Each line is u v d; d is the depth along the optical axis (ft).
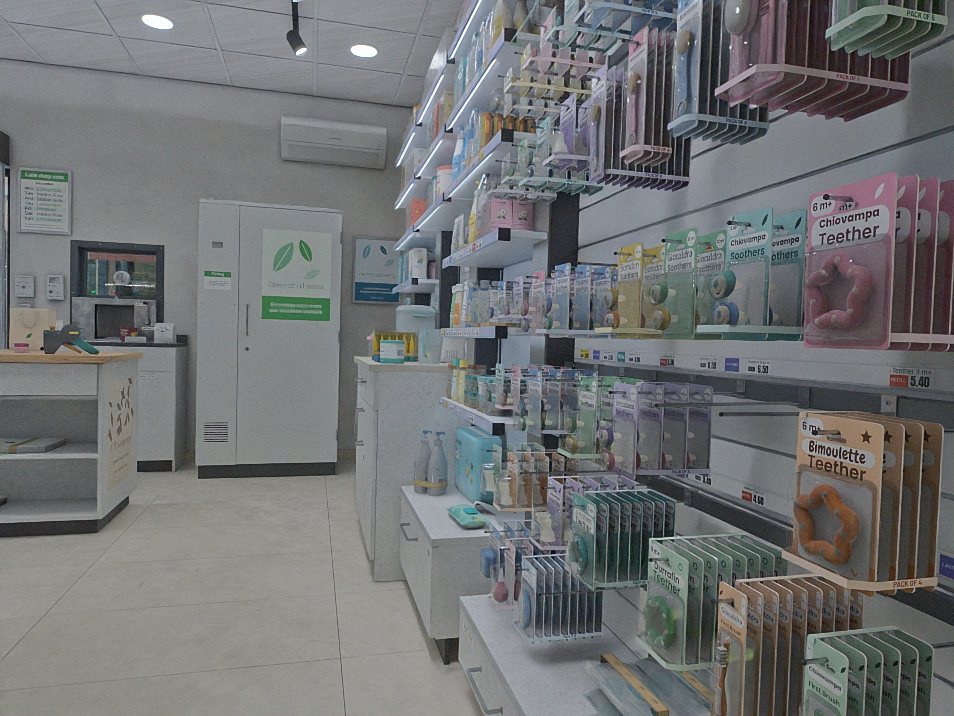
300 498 12.695
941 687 2.518
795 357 3.313
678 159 3.844
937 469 1.909
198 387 13.923
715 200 4.002
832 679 1.999
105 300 15.073
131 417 11.647
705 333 2.807
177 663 6.269
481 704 4.651
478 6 7.040
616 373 5.008
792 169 3.360
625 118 3.753
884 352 2.798
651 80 3.256
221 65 14.598
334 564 9.097
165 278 15.613
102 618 7.195
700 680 3.668
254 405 14.232
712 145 4.043
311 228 14.380
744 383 3.511
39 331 11.103
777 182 3.471
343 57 13.984
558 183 4.732
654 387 3.361
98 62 14.618
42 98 14.795
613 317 3.280
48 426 10.848
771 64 2.264
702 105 2.820
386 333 9.729
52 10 12.278
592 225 5.770
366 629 7.111
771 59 2.298
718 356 3.919
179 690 5.800
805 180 3.269
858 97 2.511
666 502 3.910
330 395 14.641
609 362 5.387
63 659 6.283
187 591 8.007
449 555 6.340
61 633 6.815
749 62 2.428
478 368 8.360
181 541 9.900
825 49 2.317
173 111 15.501
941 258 1.916
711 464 3.990
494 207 6.386
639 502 3.790
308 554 9.479
